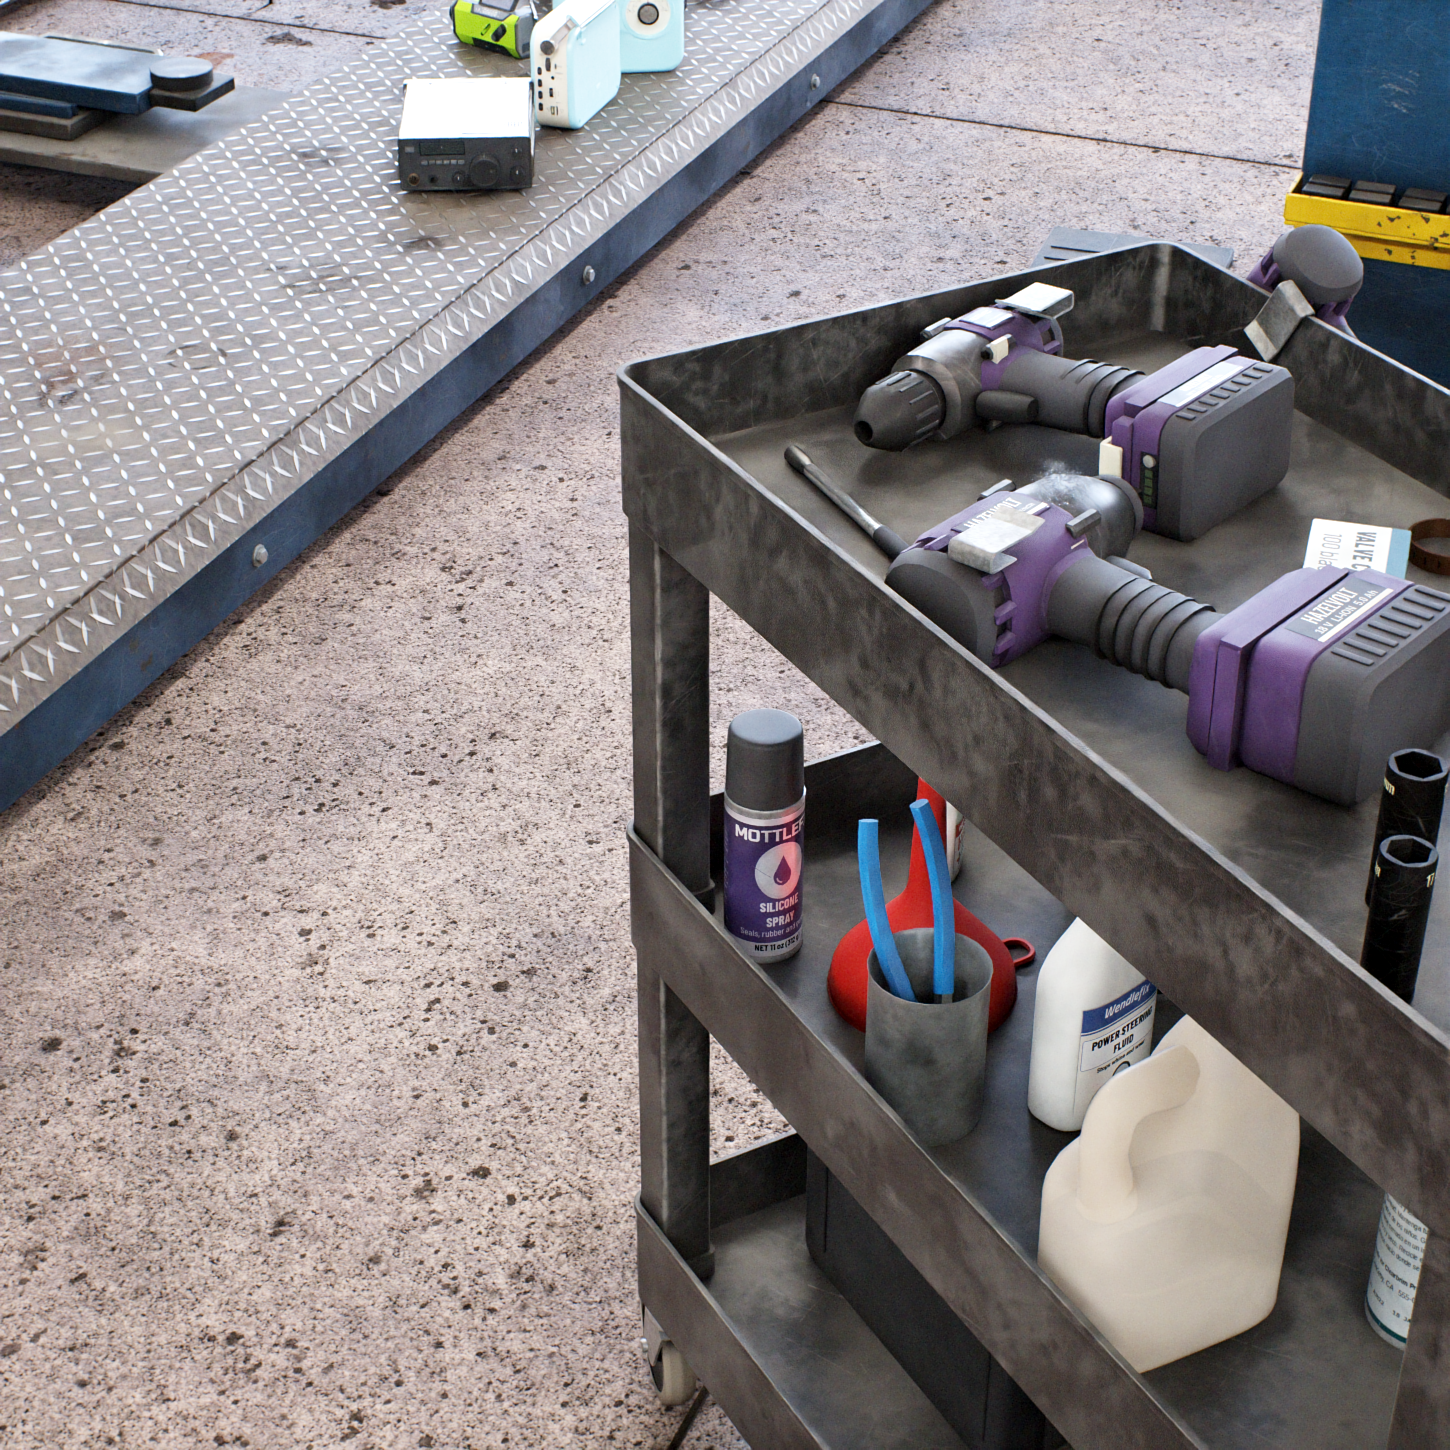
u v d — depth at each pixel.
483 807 2.783
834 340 1.672
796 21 4.461
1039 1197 1.562
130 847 2.720
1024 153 4.415
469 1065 2.429
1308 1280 1.505
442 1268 2.208
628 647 3.059
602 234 3.797
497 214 3.729
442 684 2.990
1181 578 1.509
